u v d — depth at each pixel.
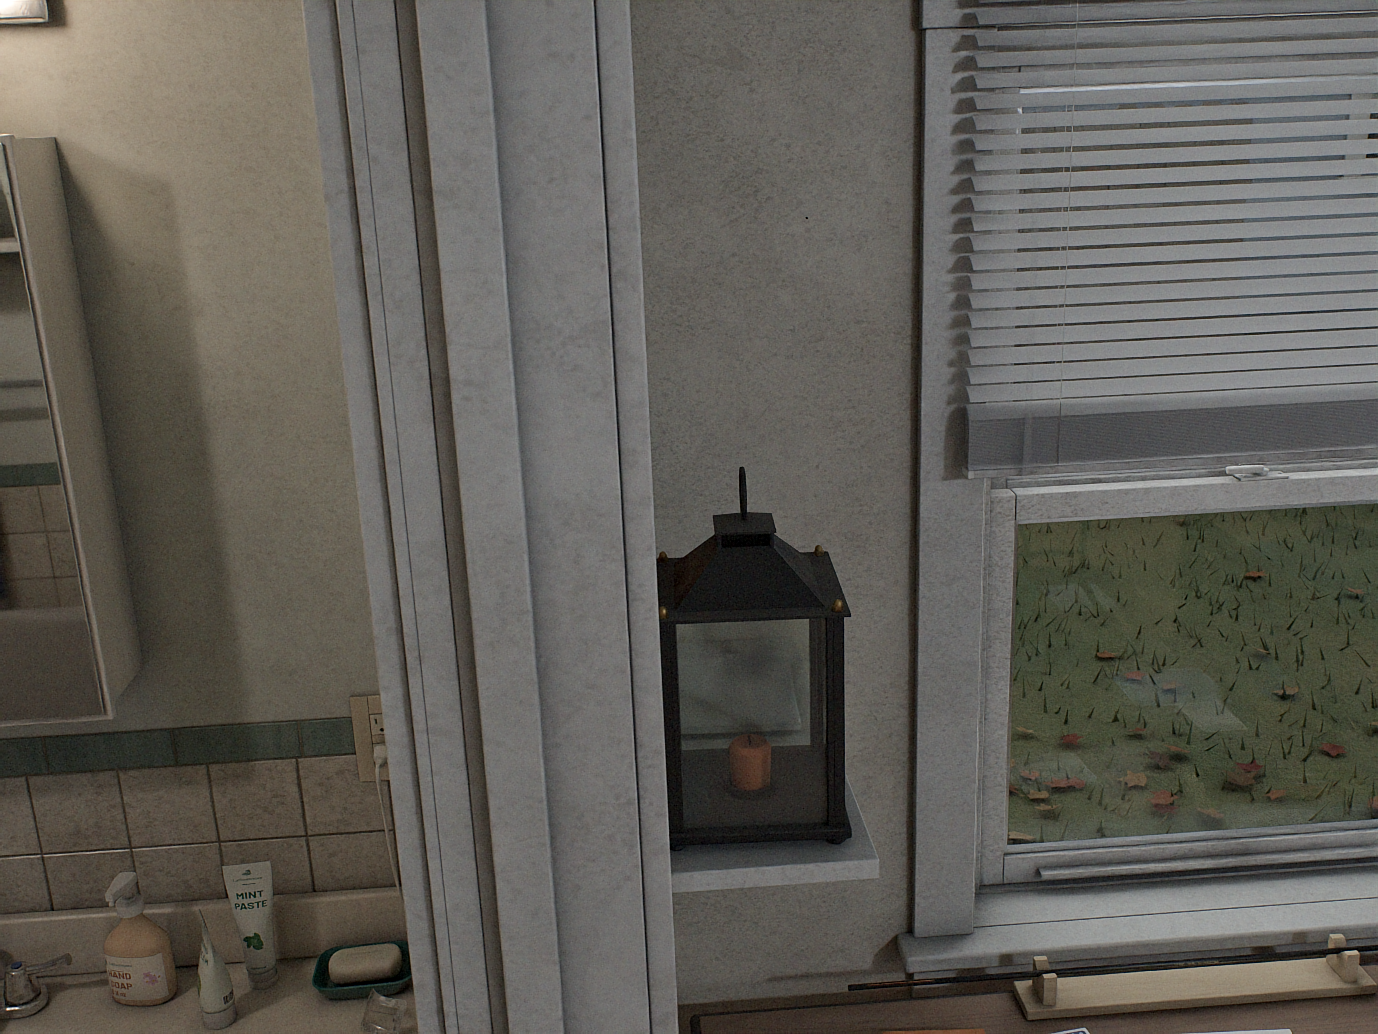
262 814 1.668
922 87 1.467
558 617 0.722
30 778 1.634
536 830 0.744
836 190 1.499
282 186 1.458
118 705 1.617
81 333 1.471
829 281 1.527
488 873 0.763
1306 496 1.732
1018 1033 1.624
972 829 1.725
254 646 1.607
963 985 1.793
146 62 1.413
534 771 0.734
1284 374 1.553
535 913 0.759
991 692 1.782
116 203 1.452
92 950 1.683
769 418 1.569
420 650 0.722
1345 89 1.457
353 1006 1.612
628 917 0.777
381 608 0.719
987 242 1.481
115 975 1.617
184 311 1.489
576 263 0.669
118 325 1.489
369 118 0.643
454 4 0.619
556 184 0.657
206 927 1.555
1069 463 1.554
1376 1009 1.641
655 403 1.554
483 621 0.707
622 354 0.688
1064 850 1.867
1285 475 1.725
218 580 1.580
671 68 1.450
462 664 0.726
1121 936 1.753
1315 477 1.727
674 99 1.459
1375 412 1.561
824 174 1.493
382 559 0.711
